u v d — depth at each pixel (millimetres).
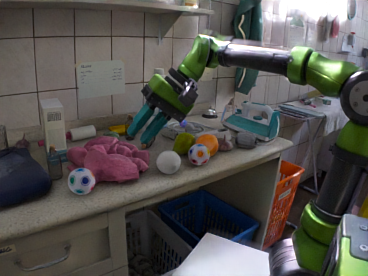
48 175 704
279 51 427
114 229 734
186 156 965
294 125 2216
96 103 1166
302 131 2336
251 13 1461
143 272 1244
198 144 888
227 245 813
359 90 328
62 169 828
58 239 640
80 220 663
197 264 736
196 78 541
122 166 750
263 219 1318
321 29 2093
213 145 926
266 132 1225
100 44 1099
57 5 869
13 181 636
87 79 1109
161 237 1317
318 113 1717
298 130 2284
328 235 369
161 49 1276
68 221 619
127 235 1484
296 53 394
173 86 532
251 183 1350
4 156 781
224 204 1482
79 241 687
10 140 975
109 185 754
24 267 568
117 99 1219
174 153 816
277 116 1110
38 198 666
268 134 1109
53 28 969
